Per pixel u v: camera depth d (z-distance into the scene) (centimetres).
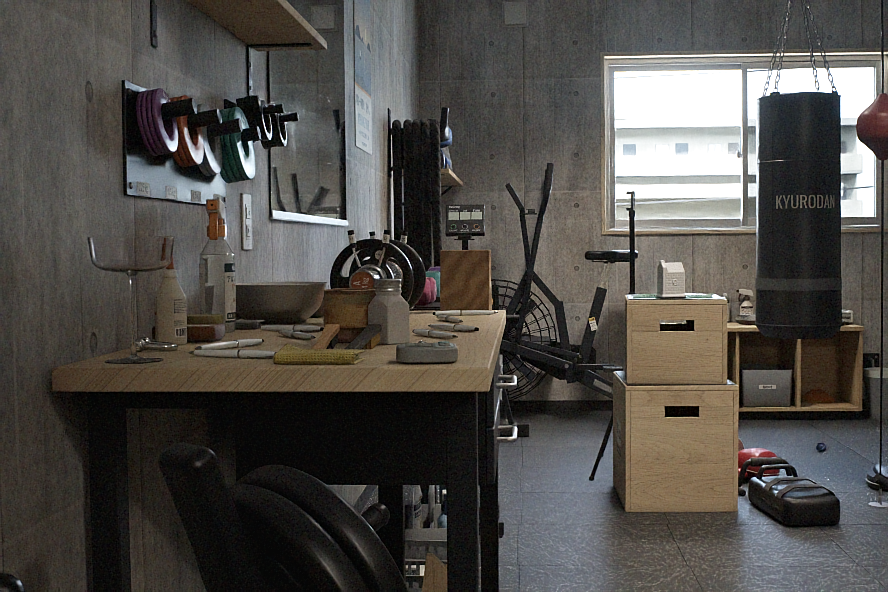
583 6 638.1
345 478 206.9
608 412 640.3
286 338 181.0
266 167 262.3
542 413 639.5
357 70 404.7
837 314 465.4
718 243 638.7
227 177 213.9
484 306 243.5
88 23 154.6
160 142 171.0
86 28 153.9
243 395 148.0
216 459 105.3
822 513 374.9
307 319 228.5
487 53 643.0
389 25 505.9
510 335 649.2
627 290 643.4
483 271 244.3
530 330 648.2
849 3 627.7
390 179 505.9
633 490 400.5
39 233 138.6
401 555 271.1
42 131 139.6
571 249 644.6
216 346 160.7
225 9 207.6
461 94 645.0
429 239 495.2
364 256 235.6
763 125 468.5
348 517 108.7
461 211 527.1
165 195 186.0
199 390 137.7
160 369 137.9
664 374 401.8
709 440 398.3
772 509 386.4
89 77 154.9
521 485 447.9
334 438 206.7
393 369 135.9
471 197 647.2
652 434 399.3
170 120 176.8
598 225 642.9
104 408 148.9
